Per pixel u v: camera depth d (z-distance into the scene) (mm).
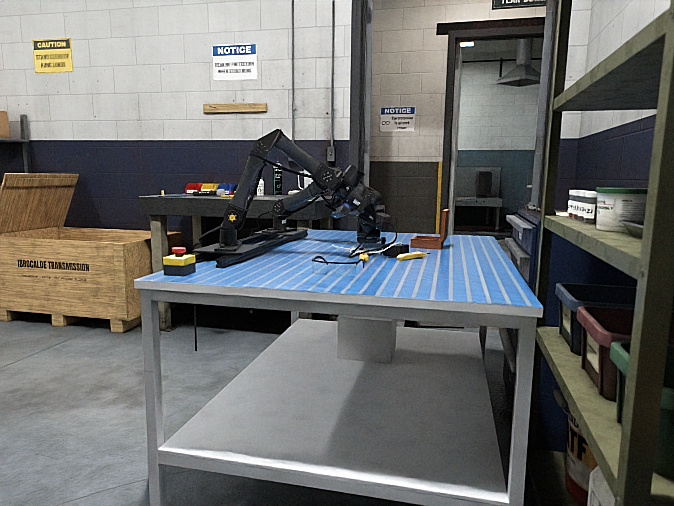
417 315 1232
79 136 3941
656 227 697
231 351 2919
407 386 1926
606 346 1057
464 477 1351
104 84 3821
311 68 3429
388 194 5079
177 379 2515
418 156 4952
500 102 9732
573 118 3092
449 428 1611
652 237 700
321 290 1289
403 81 4879
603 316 1266
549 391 1825
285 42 3444
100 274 3209
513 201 9948
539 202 3277
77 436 1968
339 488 1353
